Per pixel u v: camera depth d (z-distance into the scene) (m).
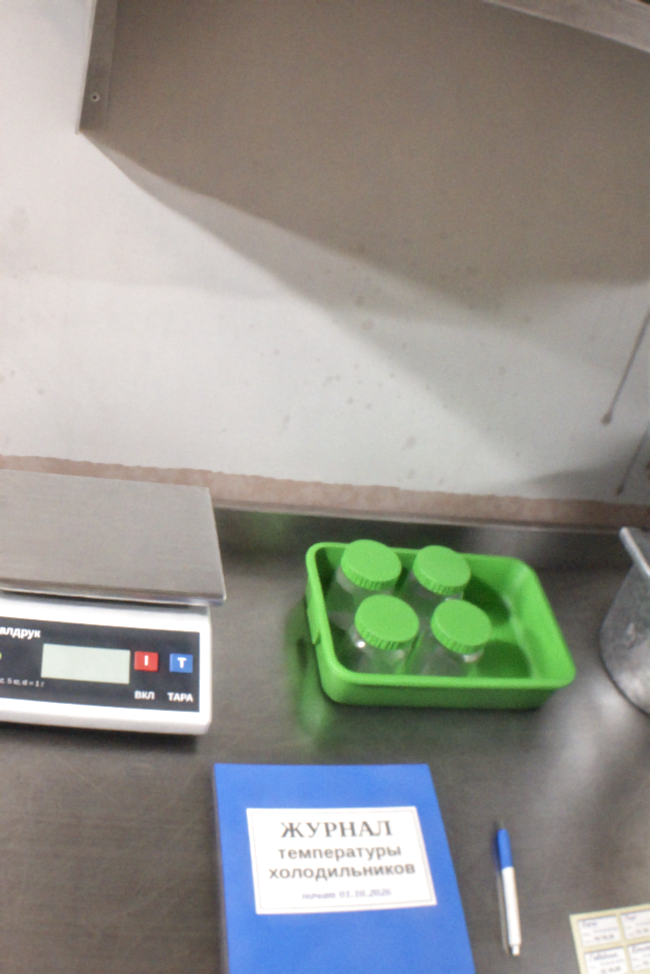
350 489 0.931
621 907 0.565
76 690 0.740
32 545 0.809
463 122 0.703
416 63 0.681
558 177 0.717
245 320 0.833
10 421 0.918
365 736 0.751
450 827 0.661
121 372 0.876
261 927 0.585
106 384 0.885
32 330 0.859
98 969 0.567
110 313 0.842
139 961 0.572
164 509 0.862
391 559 0.837
